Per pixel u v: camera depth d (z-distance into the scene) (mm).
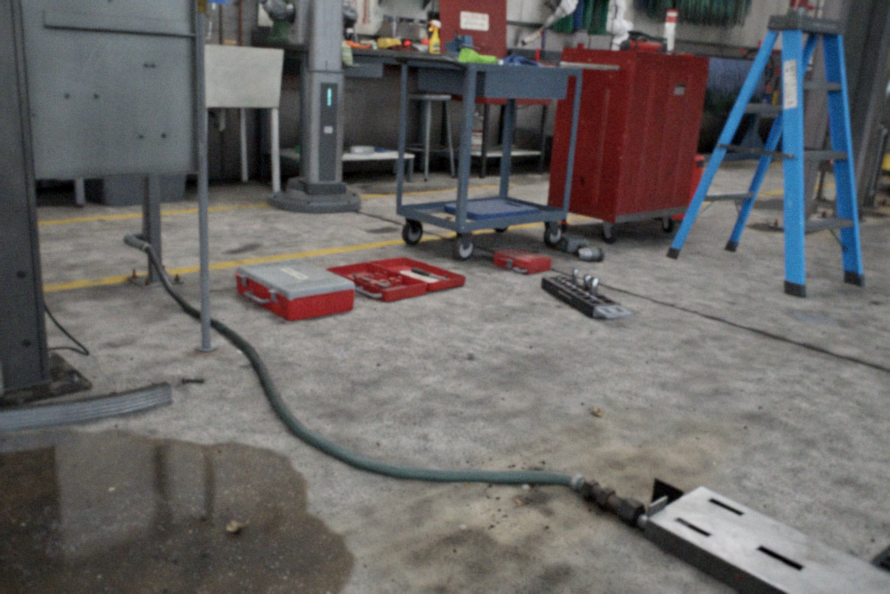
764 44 3568
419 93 5992
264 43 5268
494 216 3842
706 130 9416
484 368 2448
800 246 3460
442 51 6355
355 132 6123
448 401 2198
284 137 5727
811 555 1505
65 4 1936
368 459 1803
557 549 1563
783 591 1399
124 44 2049
